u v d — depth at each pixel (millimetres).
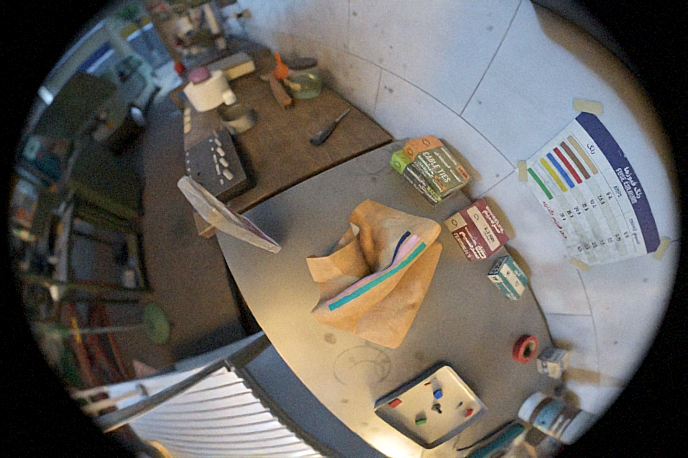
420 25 159
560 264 177
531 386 155
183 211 1267
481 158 251
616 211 72
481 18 89
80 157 485
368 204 299
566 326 165
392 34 208
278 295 253
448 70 193
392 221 250
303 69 376
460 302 246
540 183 173
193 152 351
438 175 253
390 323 228
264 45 696
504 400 155
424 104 282
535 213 201
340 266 215
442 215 300
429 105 275
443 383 192
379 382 202
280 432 234
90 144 586
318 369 211
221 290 1057
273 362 715
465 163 289
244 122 404
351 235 286
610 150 60
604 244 95
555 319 194
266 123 437
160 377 257
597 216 101
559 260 177
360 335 228
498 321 228
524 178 194
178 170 1432
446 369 201
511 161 203
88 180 580
